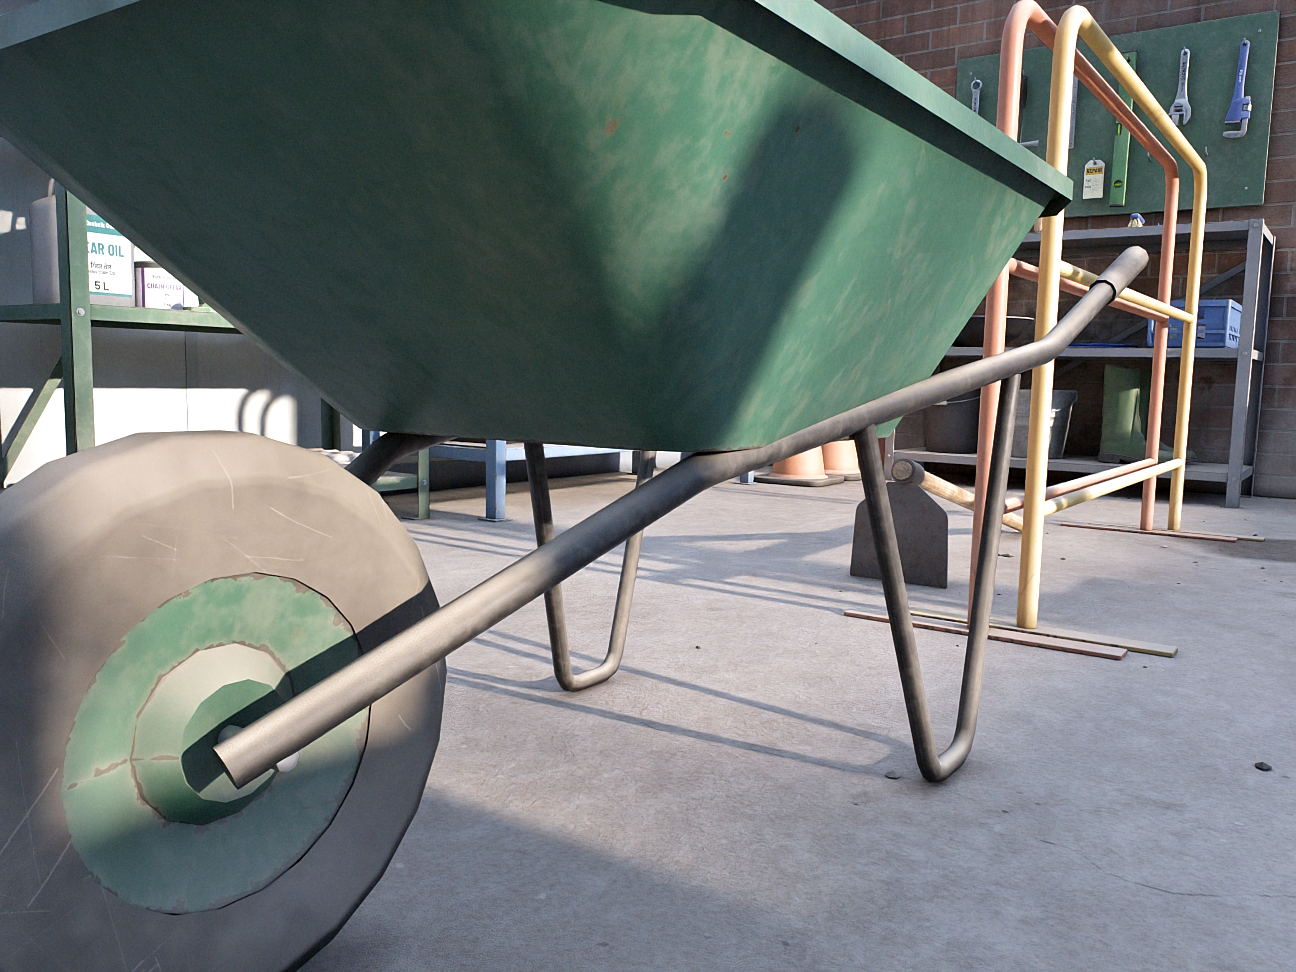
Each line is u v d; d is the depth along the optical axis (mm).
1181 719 1283
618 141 525
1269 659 1579
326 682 606
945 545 2057
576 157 530
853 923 783
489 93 505
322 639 676
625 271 594
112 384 2627
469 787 1022
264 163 621
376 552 689
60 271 2058
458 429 832
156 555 566
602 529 706
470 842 902
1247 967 735
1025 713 1292
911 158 734
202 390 2829
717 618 1763
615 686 1365
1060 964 734
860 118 653
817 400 835
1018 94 1592
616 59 491
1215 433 4056
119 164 689
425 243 625
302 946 665
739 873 857
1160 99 4046
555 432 769
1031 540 1690
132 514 550
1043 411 1665
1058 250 1638
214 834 631
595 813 968
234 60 550
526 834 921
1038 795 1035
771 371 746
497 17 469
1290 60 3819
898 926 780
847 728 1221
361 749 703
